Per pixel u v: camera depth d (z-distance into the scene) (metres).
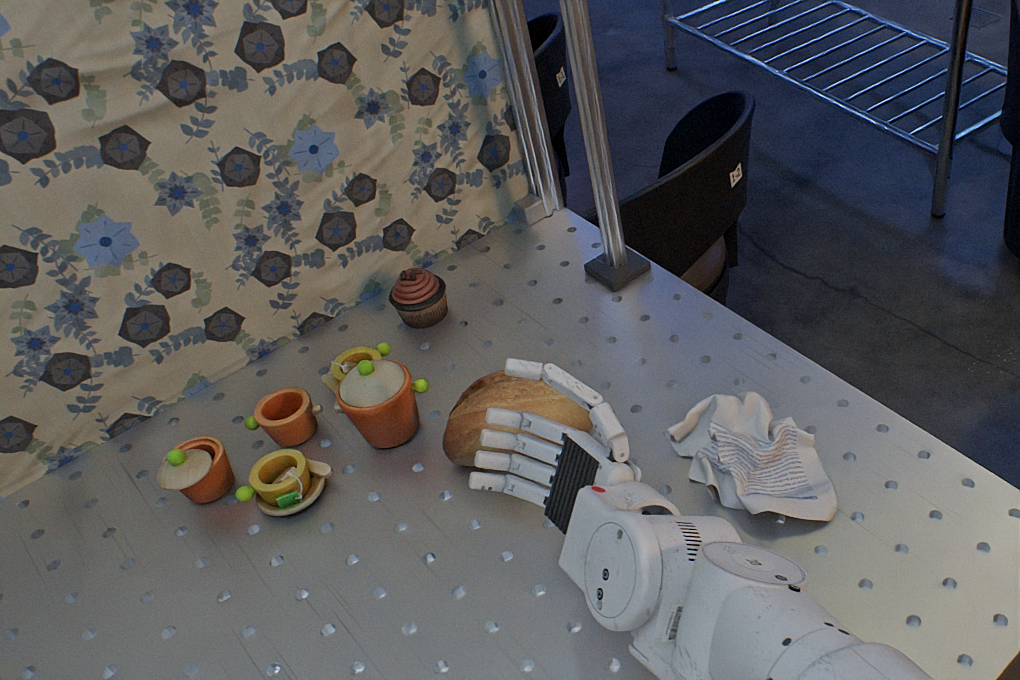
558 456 0.824
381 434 0.939
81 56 0.817
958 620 0.783
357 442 0.971
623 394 0.999
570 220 1.240
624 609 0.628
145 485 0.946
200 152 0.925
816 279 2.247
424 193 1.130
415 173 1.108
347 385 0.919
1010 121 2.041
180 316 0.988
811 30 3.230
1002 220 2.373
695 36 2.867
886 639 0.774
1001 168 2.544
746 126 1.425
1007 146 2.622
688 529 0.664
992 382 1.965
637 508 0.701
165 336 0.986
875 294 2.193
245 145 0.953
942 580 0.811
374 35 0.994
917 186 2.506
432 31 1.039
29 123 0.813
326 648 0.799
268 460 0.910
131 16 0.830
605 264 1.146
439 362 1.053
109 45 0.828
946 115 2.197
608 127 2.832
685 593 0.645
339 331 1.103
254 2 0.896
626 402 0.990
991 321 2.102
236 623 0.822
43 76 0.804
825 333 2.106
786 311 2.169
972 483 0.890
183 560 0.875
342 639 0.805
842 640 0.520
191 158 0.921
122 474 0.959
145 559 0.879
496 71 1.122
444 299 1.100
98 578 0.866
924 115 2.771
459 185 1.160
